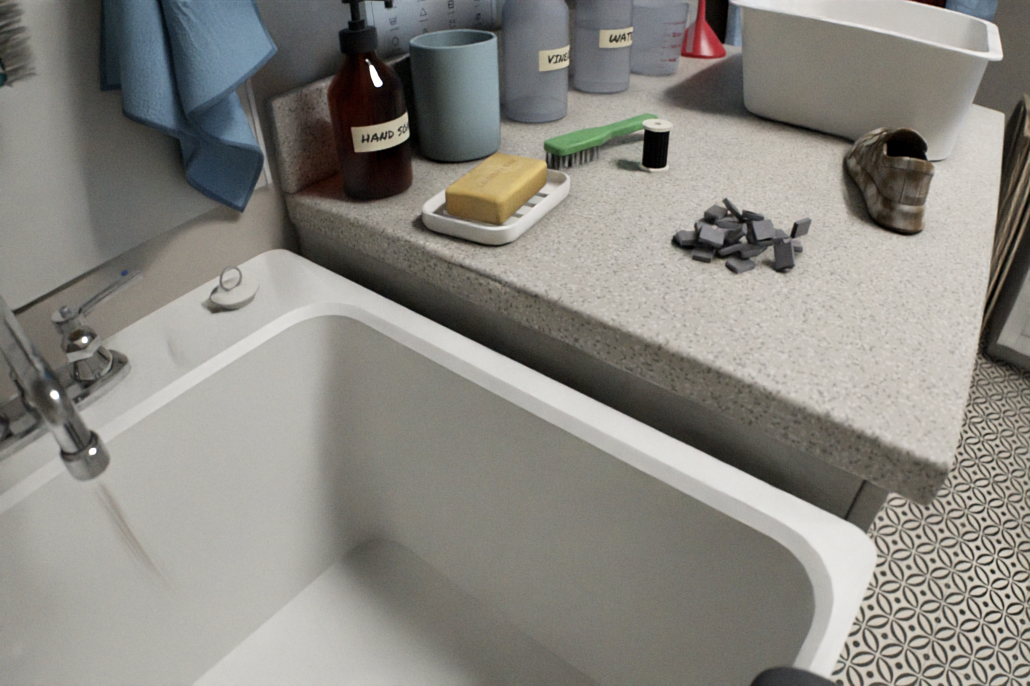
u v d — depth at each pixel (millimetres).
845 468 374
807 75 714
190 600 561
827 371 396
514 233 532
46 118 431
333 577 706
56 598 445
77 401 463
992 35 688
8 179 424
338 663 635
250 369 544
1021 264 1660
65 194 467
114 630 498
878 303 455
